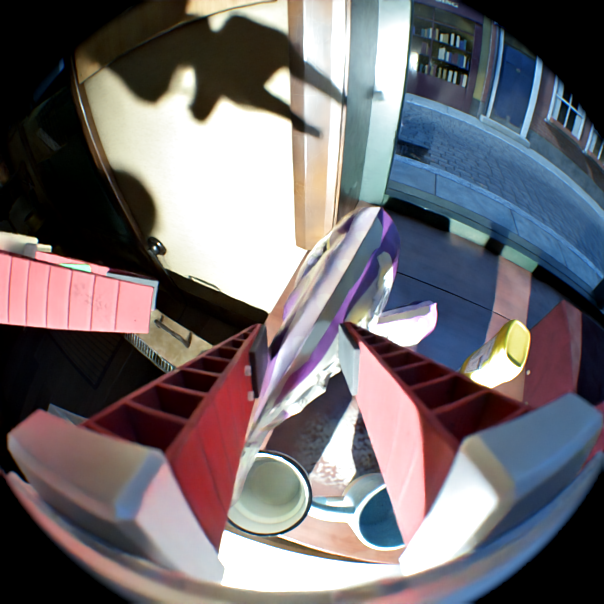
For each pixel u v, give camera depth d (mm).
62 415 421
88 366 897
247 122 322
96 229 1046
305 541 231
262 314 844
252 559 294
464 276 448
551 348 270
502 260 475
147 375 901
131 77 265
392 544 155
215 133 355
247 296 786
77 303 67
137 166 486
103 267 113
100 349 946
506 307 409
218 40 201
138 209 643
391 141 416
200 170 439
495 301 416
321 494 269
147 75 263
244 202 471
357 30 171
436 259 469
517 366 202
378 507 247
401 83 306
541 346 302
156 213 623
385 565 275
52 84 262
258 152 365
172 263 836
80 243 1279
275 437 311
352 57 200
